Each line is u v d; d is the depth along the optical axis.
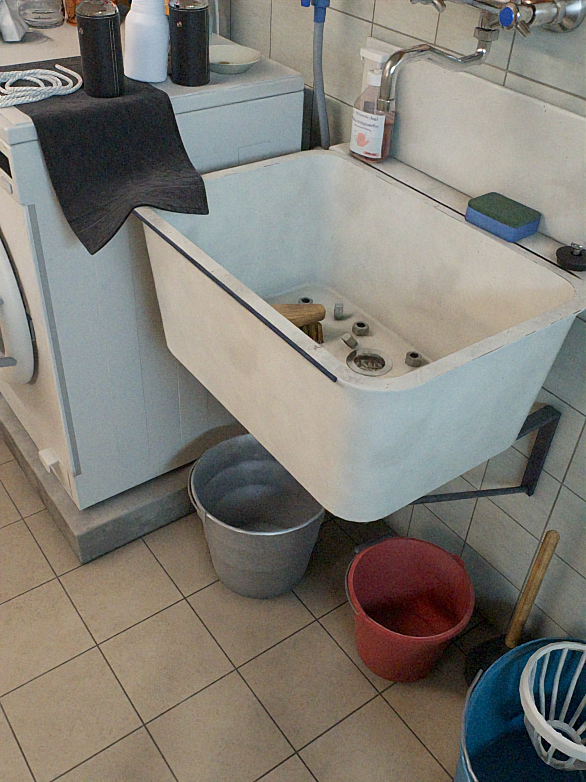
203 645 1.540
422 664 1.442
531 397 1.096
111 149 1.224
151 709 1.430
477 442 1.078
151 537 1.750
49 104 1.193
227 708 1.439
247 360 1.061
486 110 1.159
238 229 1.335
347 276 1.432
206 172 1.379
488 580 1.568
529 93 1.100
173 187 1.216
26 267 1.313
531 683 1.254
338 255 1.437
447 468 1.070
